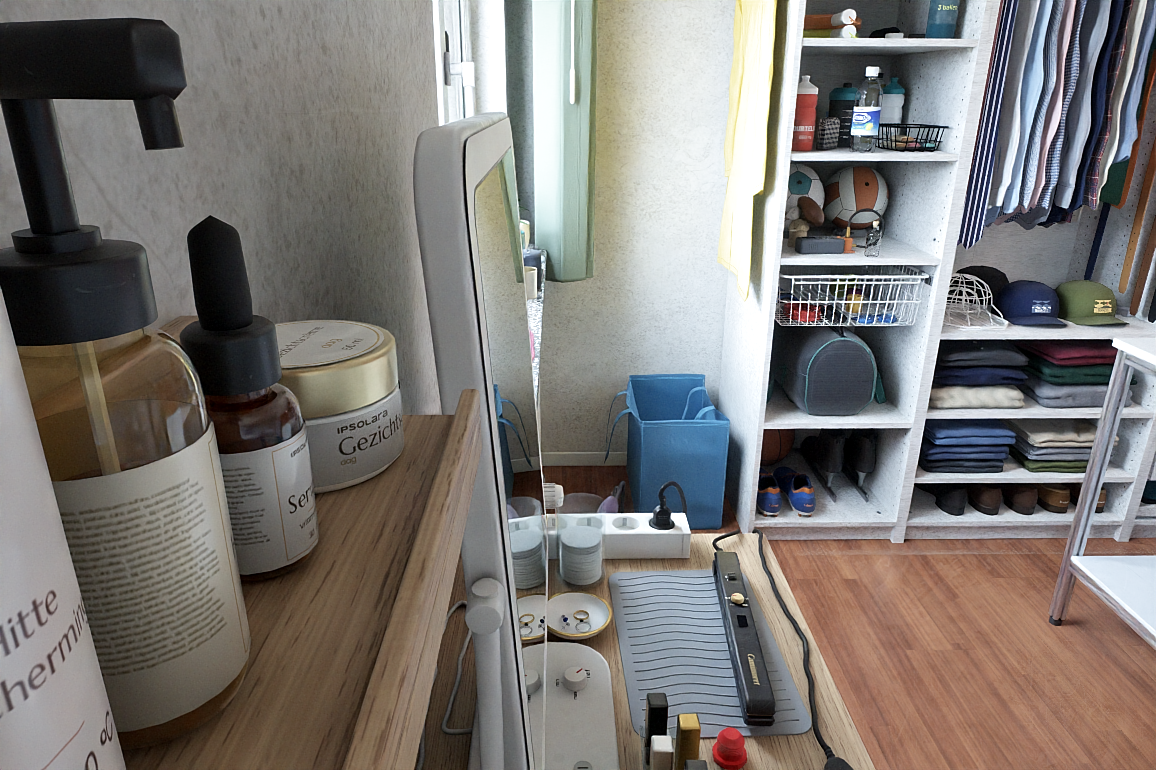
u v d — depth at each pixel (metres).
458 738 0.806
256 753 0.167
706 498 2.602
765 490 2.552
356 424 0.271
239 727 0.174
